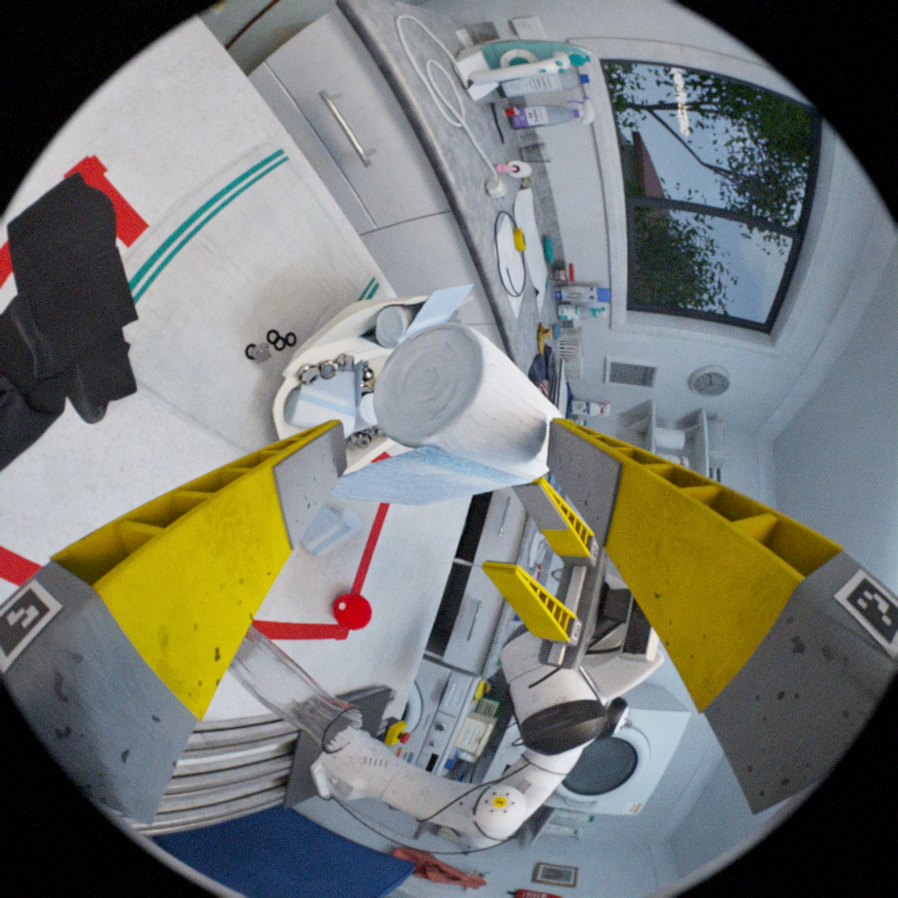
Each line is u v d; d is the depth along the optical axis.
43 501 0.107
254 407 0.337
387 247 0.567
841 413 0.619
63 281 0.093
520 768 0.367
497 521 1.345
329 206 0.363
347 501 0.511
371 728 0.533
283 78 0.199
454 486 0.135
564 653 0.194
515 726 0.982
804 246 0.460
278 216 0.296
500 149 0.531
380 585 0.617
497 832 0.224
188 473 0.265
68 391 0.128
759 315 0.924
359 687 0.566
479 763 1.284
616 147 0.577
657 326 1.202
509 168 0.531
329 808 0.873
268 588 0.055
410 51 0.194
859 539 0.417
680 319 1.161
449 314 0.356
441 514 0.836
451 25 0.228
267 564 0.056
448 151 0.345
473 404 0.077
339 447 0.106
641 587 0.051
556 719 0.233
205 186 0.192
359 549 0.549
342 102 0.263
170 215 0.173
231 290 0.274
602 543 0.068
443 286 0.639
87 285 0.118
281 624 0.388
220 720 0.257
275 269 0.319
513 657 0.317
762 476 1.372
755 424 1.416
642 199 0.765
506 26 0.276
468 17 0.260
